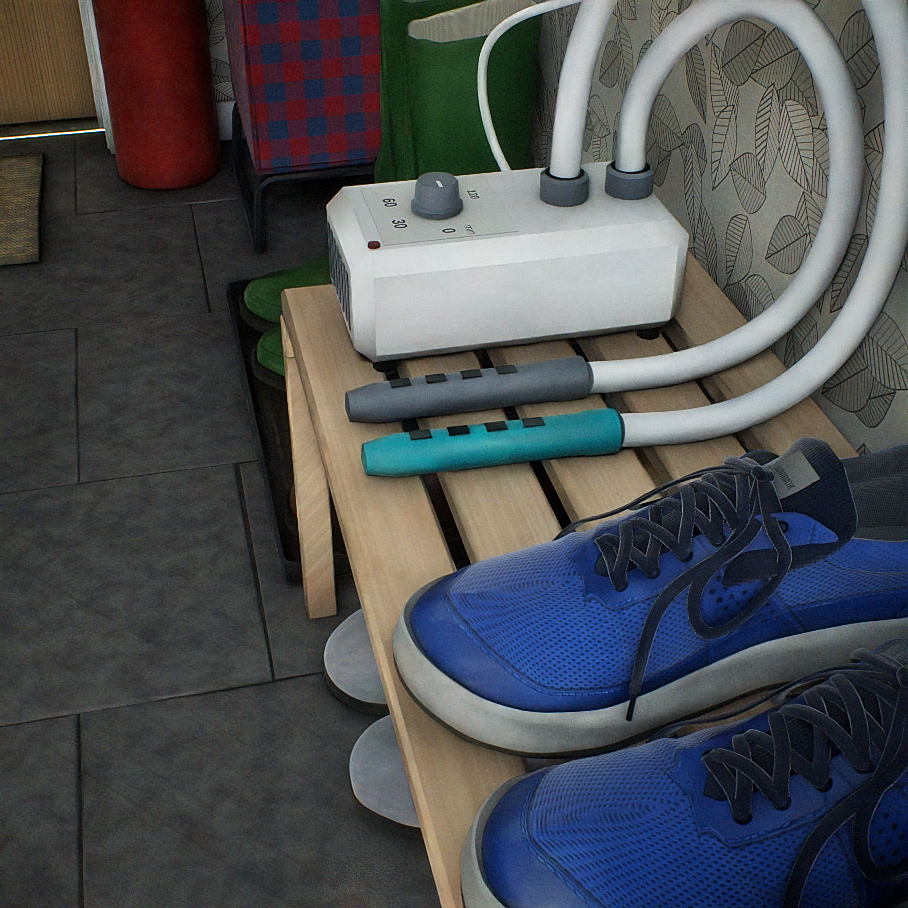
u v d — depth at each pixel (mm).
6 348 1437
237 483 1240
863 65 745
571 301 831
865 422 798
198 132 1746
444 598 579
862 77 748
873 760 468
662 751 511
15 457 1272
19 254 1591
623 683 569
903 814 468
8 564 1143
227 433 1307
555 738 567
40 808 928
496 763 576
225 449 1285
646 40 1061
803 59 812
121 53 1664
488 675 560
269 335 1351
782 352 896
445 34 1251
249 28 1436
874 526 655
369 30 1469
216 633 1074
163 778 951
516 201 848
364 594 669
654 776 498
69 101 1935
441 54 1182
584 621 570
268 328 1431
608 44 1149
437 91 1203
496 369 792
